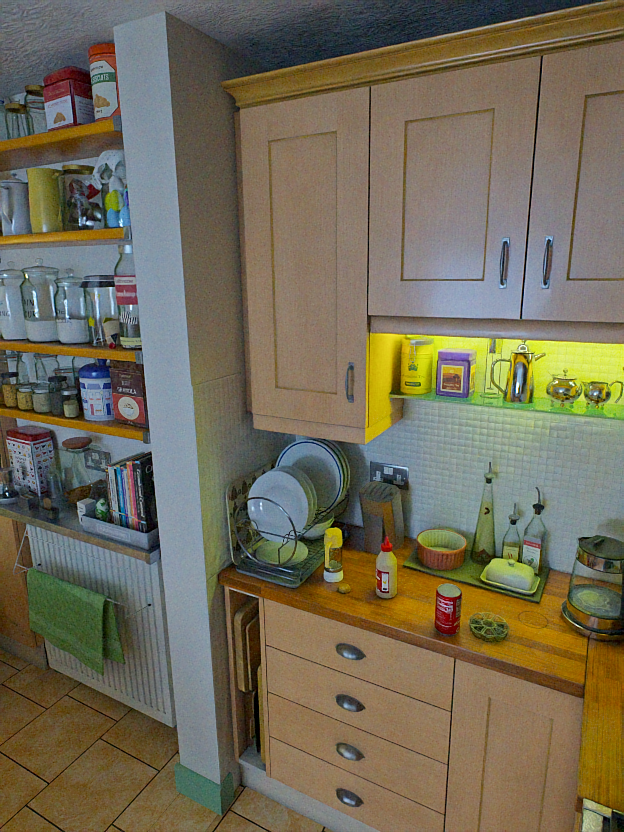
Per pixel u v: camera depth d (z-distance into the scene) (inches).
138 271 60.54
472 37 47.56
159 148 55.45
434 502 74.41
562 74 45.73
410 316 57.57
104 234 61.41
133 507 69.98
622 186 45.76
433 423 71.91
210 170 59.67
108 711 93.20
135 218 59.02
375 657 60.90
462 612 60.33
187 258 57.98
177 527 66.94
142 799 77.49
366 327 59.31
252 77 57.61
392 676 60.38
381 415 66.09
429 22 54.68
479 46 48.06
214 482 66.18
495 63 47.88
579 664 52.16
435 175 52.64
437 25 55.37
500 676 54.10
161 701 82.39
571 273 49.03
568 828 54.34
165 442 64.59
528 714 53.90
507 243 50.63
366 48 60.92
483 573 66.37
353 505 80.71
